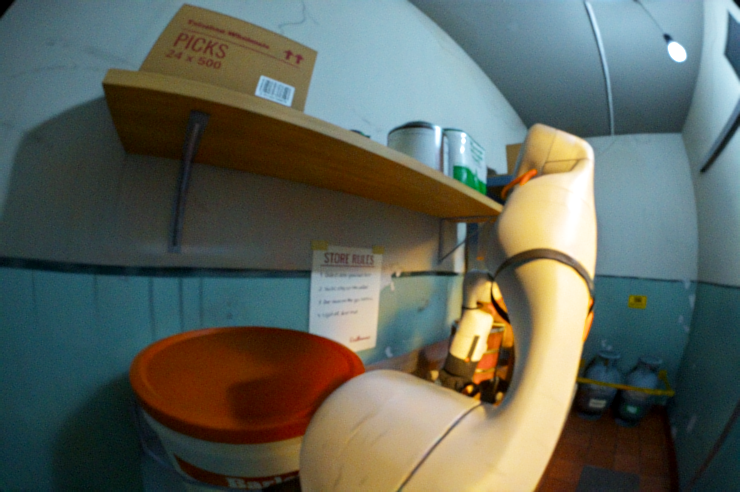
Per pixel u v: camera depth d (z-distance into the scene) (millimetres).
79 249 252
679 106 740
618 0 338
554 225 145
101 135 253
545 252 128
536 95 1335
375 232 688
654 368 1151
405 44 748
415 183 496
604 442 969
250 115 241
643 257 1363
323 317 588
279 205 506
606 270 1602
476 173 702
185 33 171
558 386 78
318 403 188
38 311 186
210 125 254
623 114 1165
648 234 1332
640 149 1320
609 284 1574
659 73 612
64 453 140
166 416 128
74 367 225
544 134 280
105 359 274
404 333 791
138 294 329
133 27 217
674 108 791
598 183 1649
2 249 128
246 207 460
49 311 204
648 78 707
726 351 417
